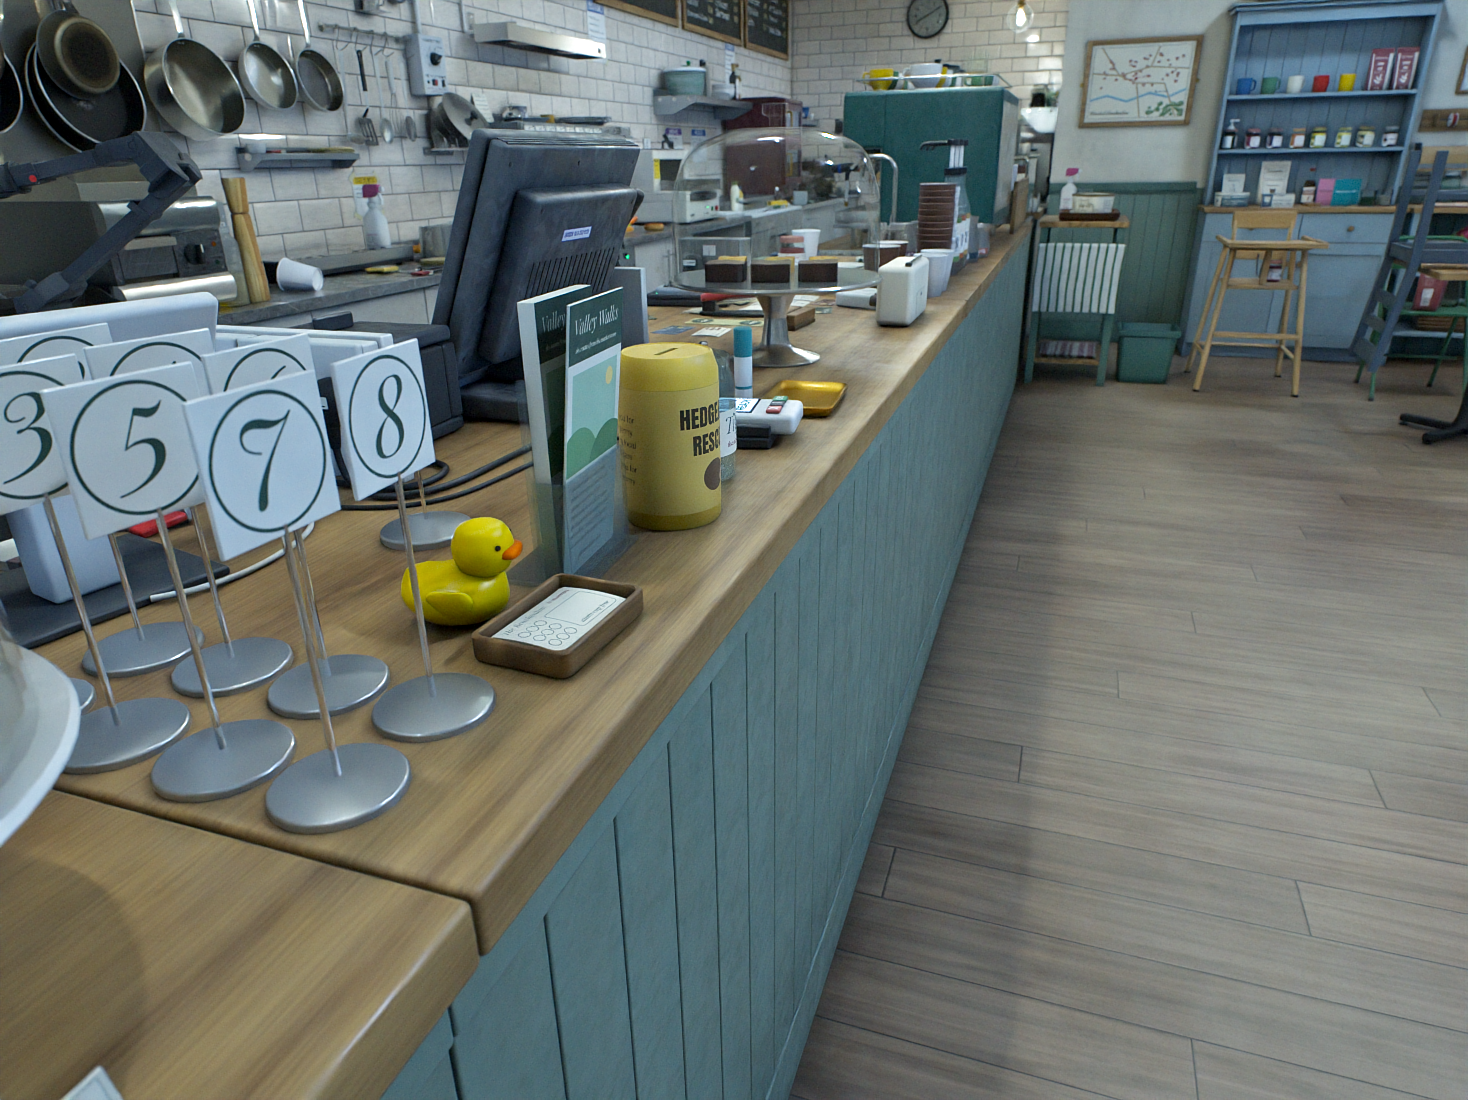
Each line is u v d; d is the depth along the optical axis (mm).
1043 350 5465
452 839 454
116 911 414
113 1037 354
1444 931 1578
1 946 396
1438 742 2078
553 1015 575
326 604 700
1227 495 3584
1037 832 1825
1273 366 5693
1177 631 2578
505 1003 515
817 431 1118
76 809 480
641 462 806
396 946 393
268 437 418
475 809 475
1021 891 1680
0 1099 331
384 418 488
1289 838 1797
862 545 1384
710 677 773
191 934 401
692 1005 846
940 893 1679
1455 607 2684
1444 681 2314
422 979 386
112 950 393
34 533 665
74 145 2458
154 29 2662
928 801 1918
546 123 4075
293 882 429
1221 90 5747
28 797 314
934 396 1979
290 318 2447
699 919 836
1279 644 2501
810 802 1242
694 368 779
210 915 411
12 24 2314
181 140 2781
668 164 5129
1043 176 6846
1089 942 1569
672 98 5674
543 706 564
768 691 970
